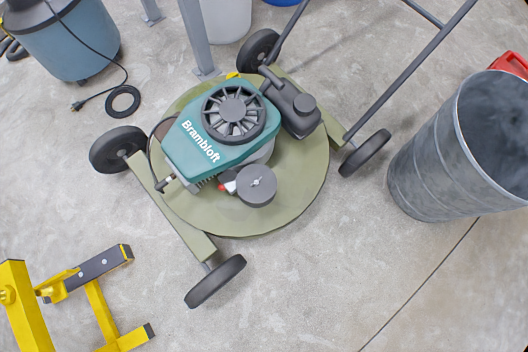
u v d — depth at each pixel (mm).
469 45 1142
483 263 845
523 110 637
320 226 893
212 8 940
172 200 774
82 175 954
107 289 832
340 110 1029
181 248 874
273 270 851
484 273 835
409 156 773
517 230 877
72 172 958
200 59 982
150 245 877
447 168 602
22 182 947
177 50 1126
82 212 911
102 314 776
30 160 975
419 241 874
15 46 1143
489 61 1115
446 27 603
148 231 891
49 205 919
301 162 798
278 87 618
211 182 780
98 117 1028
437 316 798
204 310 815
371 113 772
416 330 787
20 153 985
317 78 1075
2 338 765
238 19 1030
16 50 1161
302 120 682
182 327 799
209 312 813
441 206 711
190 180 620
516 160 699
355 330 792
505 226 883
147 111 1033
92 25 874
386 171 951
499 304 800
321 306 816
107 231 891
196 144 634
